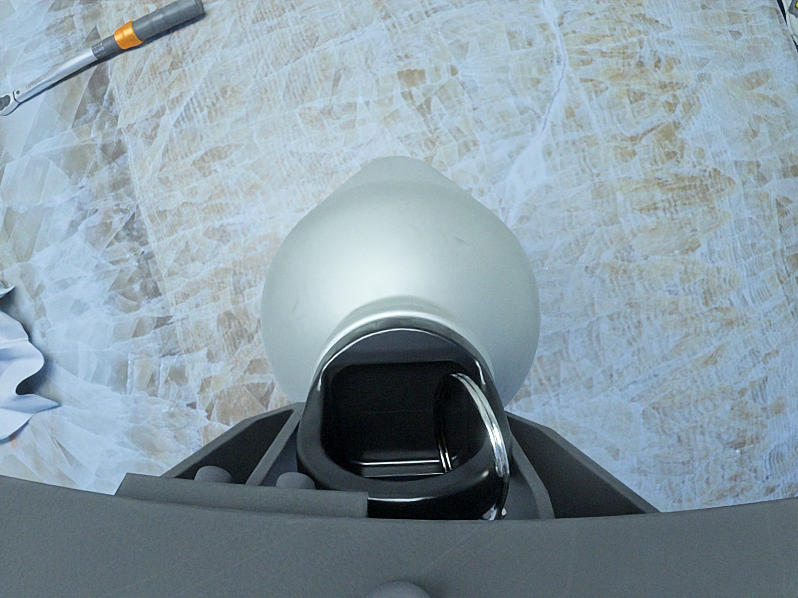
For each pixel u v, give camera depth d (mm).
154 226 516
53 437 528
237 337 519
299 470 74
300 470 73
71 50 509
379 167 195
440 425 92
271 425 94
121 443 527
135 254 517
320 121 509
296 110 508
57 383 525
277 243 515
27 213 517
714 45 497
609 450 518
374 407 92
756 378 513
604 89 502
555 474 89
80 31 507
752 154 502
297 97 508
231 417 523
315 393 83
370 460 96
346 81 506
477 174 509
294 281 115
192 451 526
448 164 509
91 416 526
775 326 510
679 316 511
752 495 519
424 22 502
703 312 511
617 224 508
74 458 529
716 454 517
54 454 529
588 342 514
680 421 516
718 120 501
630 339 513
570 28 500
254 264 516
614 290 511
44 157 514
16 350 485
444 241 110
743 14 494
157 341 521
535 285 126
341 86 507
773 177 503
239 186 513
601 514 80
